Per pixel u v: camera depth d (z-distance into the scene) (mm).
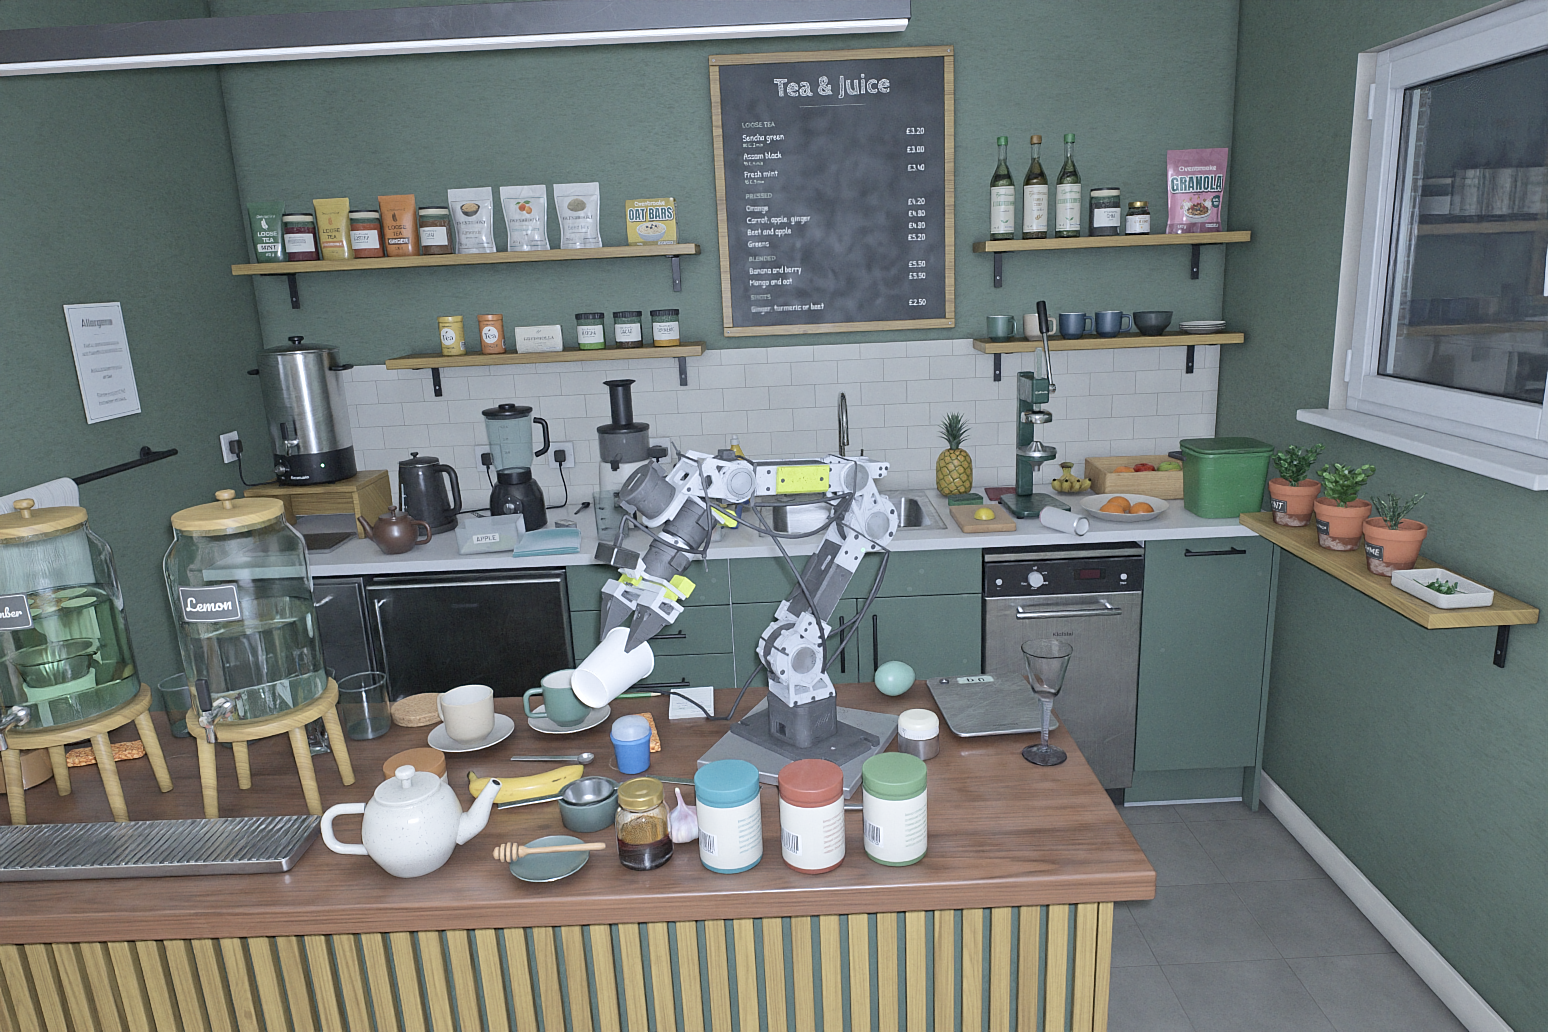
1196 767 2905
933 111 2988
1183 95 2997
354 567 2688
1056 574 2738
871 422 3225
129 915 1182
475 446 3222
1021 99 2996
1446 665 2132
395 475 3251
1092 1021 1411
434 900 1186
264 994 1378
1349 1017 2134
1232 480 2734
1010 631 2782
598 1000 1386
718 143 2997
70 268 2291
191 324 2764
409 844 1202
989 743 1516
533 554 2681
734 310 3127
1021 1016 1399
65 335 2267
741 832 1204
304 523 3176
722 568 2741
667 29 1209
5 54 1203
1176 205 2952
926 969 1399
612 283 3116
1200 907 2523
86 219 2351
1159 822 2911
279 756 1570
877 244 3082
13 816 1368
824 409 3213
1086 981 1386
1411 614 1906
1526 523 1879
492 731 1617
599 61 2958
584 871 1233
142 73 2583
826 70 2957
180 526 1270
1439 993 2172
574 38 1211
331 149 3010
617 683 1267
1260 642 2811
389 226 2921
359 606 2715
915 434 3236
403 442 3225
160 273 2632
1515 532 1909
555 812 1373
